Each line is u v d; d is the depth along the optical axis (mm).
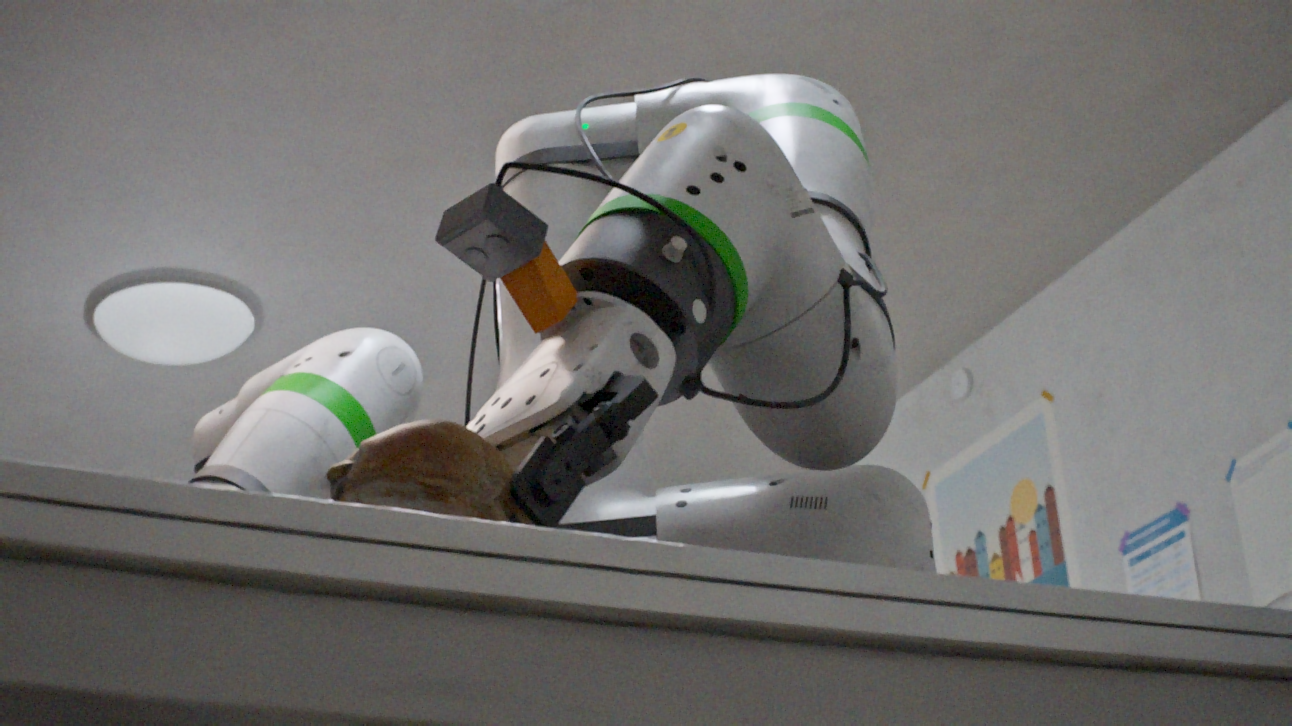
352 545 717
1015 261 4535
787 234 1260
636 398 1065
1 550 666
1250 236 4064
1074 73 3882
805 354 1279
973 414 4842
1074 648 844
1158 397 4256
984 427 4796
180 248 4230
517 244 1137
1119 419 4361
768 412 1303
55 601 670
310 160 3972
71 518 674
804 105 1639
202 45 3608
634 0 3591
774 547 1403
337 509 719
